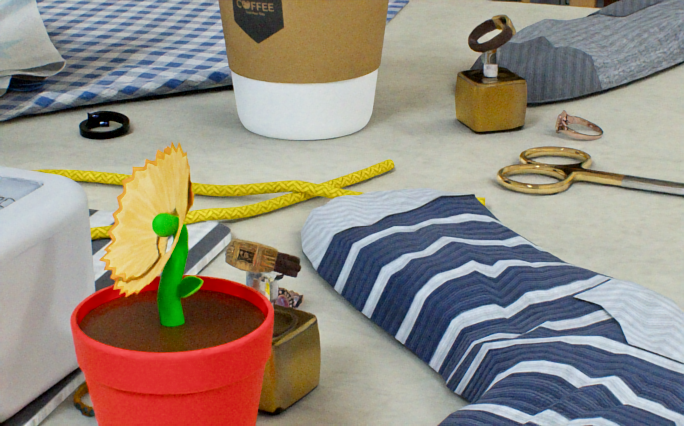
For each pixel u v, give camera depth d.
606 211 0.607
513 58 0.768
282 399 0.447
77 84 0.781
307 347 0.453
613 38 0.795
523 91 0.699
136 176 0.397
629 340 0.447
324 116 0.687
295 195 0.612
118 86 0.745
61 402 0.456
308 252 0.556
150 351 0.377
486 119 0.697
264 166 0.660
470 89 0.697
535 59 0.750
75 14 0.928
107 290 0.406
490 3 0.950
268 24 0.669
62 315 0.449
